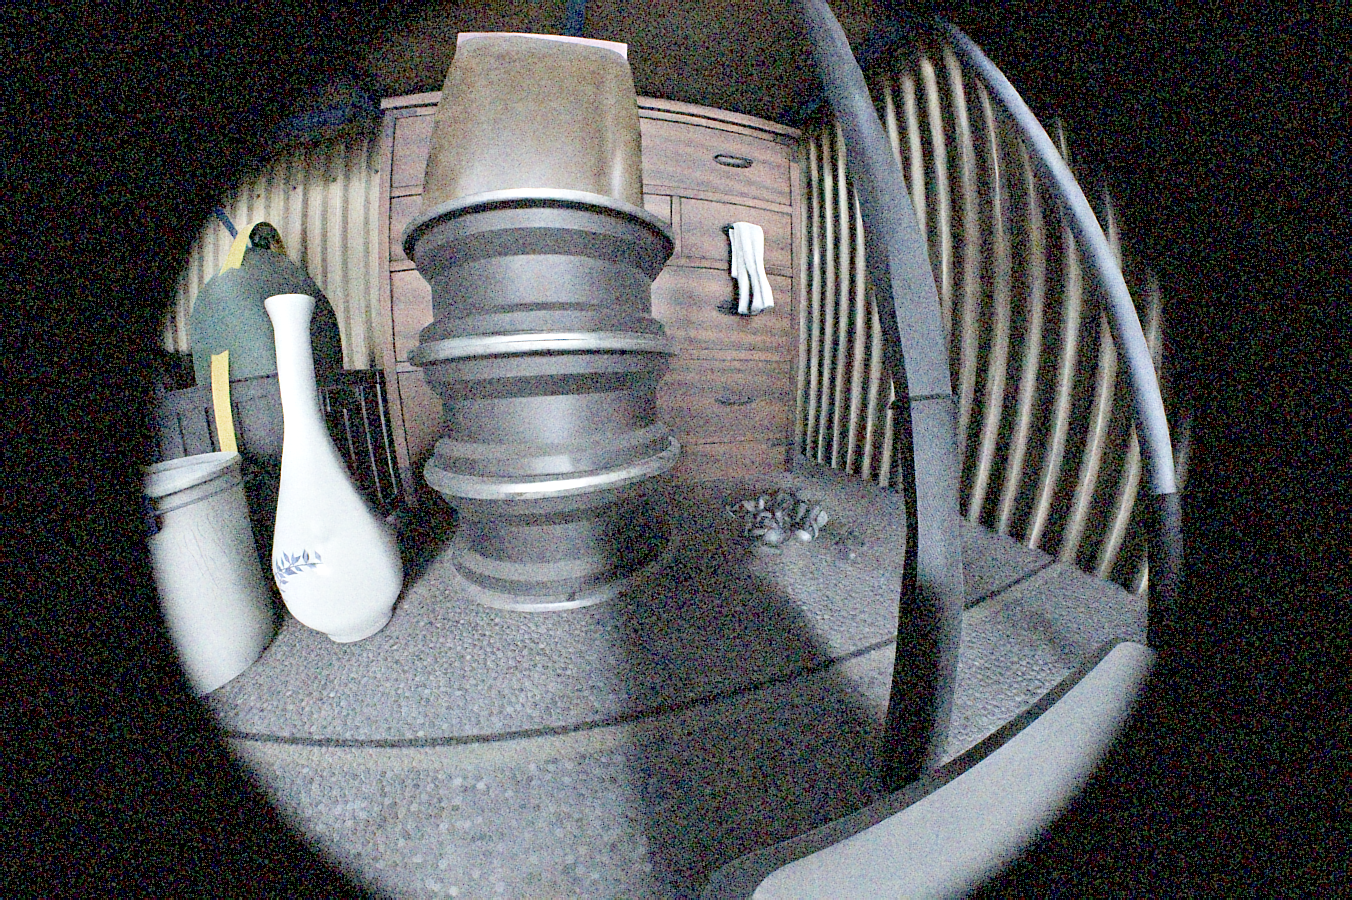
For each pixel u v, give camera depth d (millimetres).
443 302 381
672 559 536
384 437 703
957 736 224
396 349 666
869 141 202
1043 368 466
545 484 379
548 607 418
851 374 915
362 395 610
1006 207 457
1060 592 373
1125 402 345
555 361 367
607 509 447
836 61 206
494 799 198
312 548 282
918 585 191
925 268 194
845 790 202
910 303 195
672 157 708
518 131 356
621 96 394
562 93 366
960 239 567
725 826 187
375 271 923
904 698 191
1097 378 373
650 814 197
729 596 447
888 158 200
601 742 253
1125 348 212
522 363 359
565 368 373
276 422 390
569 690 304
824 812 189
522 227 327
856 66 203
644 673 326
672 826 189
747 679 315
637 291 443
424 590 445
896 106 603
